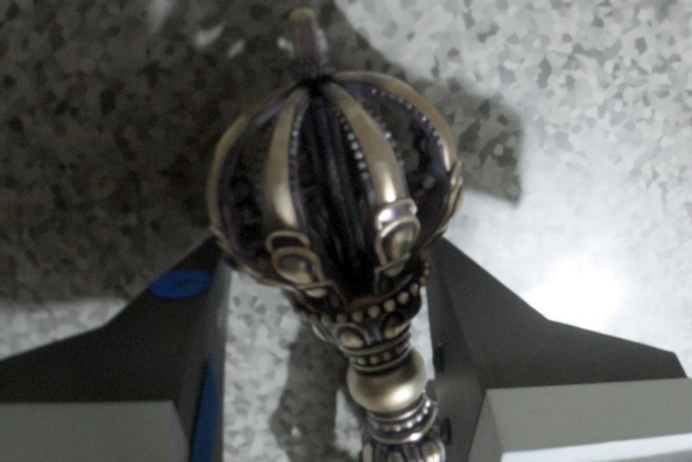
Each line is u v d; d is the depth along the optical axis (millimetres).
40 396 58
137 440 59
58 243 97
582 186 154
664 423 91
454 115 129
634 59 141
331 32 107
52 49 78
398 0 110
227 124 106
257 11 97
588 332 107
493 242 151
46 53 78
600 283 173
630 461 92
